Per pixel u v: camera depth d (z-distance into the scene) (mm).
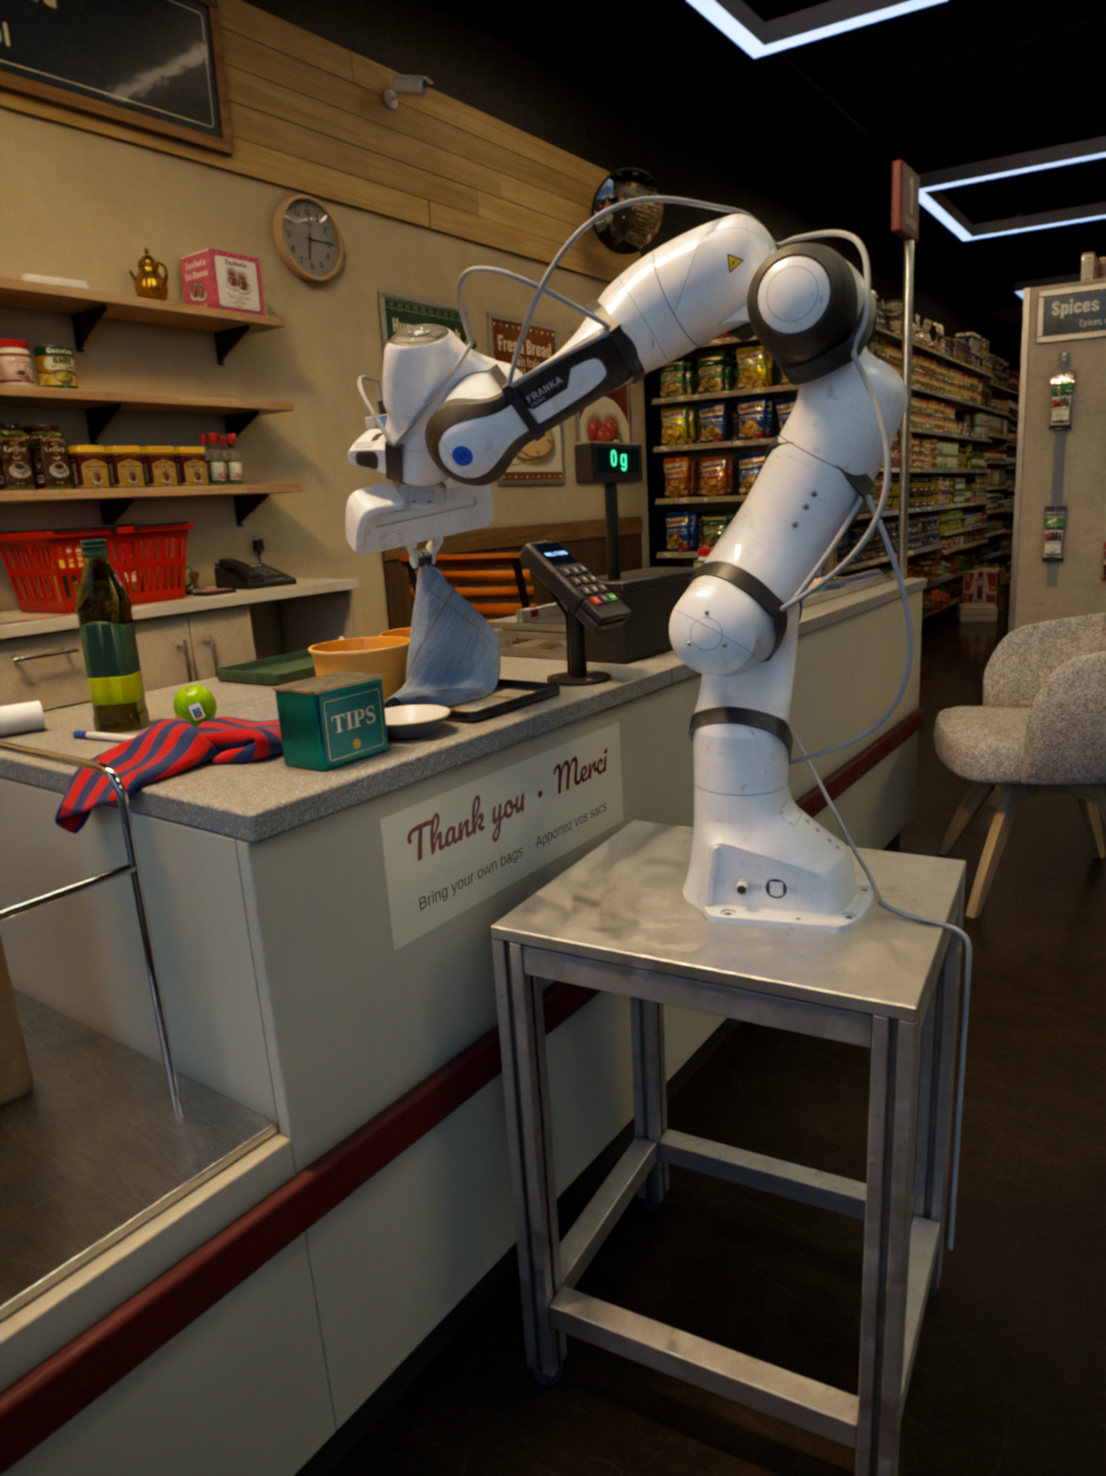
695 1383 1102
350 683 1032
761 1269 1396
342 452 3765
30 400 2625
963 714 2670
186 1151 940
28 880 1187
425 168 3965
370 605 3969
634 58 5218
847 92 7254
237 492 3129
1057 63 6909
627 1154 1459
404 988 1099
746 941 1013
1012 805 2508
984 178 6682
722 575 960
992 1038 1955
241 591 3018
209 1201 894
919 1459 1102
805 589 956
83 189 2819
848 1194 1351
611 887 1171
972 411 9130
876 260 8907
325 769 1016
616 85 5097
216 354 3254
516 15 4369
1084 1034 1950
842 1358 1242
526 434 1026
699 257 941
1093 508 3786
